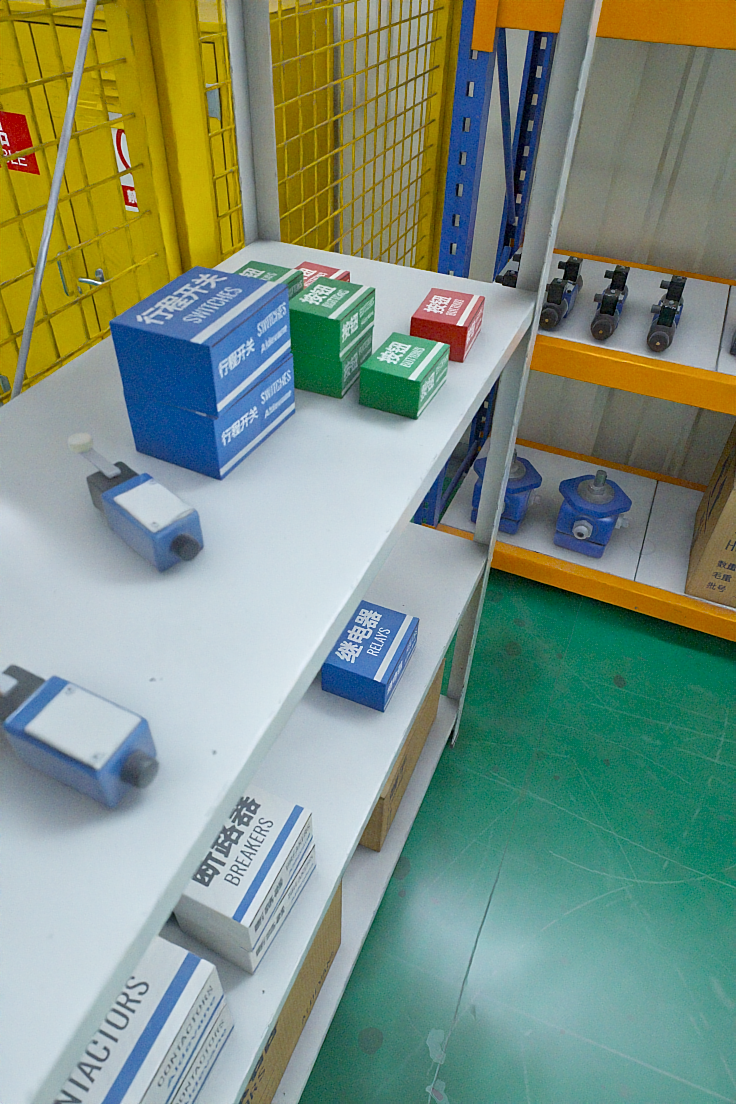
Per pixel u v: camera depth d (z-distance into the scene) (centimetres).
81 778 38.1
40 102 155.1
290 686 45.7
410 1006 117.7
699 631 178.2
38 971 33.6
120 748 38.1
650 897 131.3
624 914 129.1
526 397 207.4
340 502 59.0
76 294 80.2
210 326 54.8
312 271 82.6
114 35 75.2
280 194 164.5
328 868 79.4
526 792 145.7
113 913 35.6
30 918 35.3
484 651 171.8
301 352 68.9
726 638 164.2
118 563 53.2
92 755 37.3
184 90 82.0
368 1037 114.4
